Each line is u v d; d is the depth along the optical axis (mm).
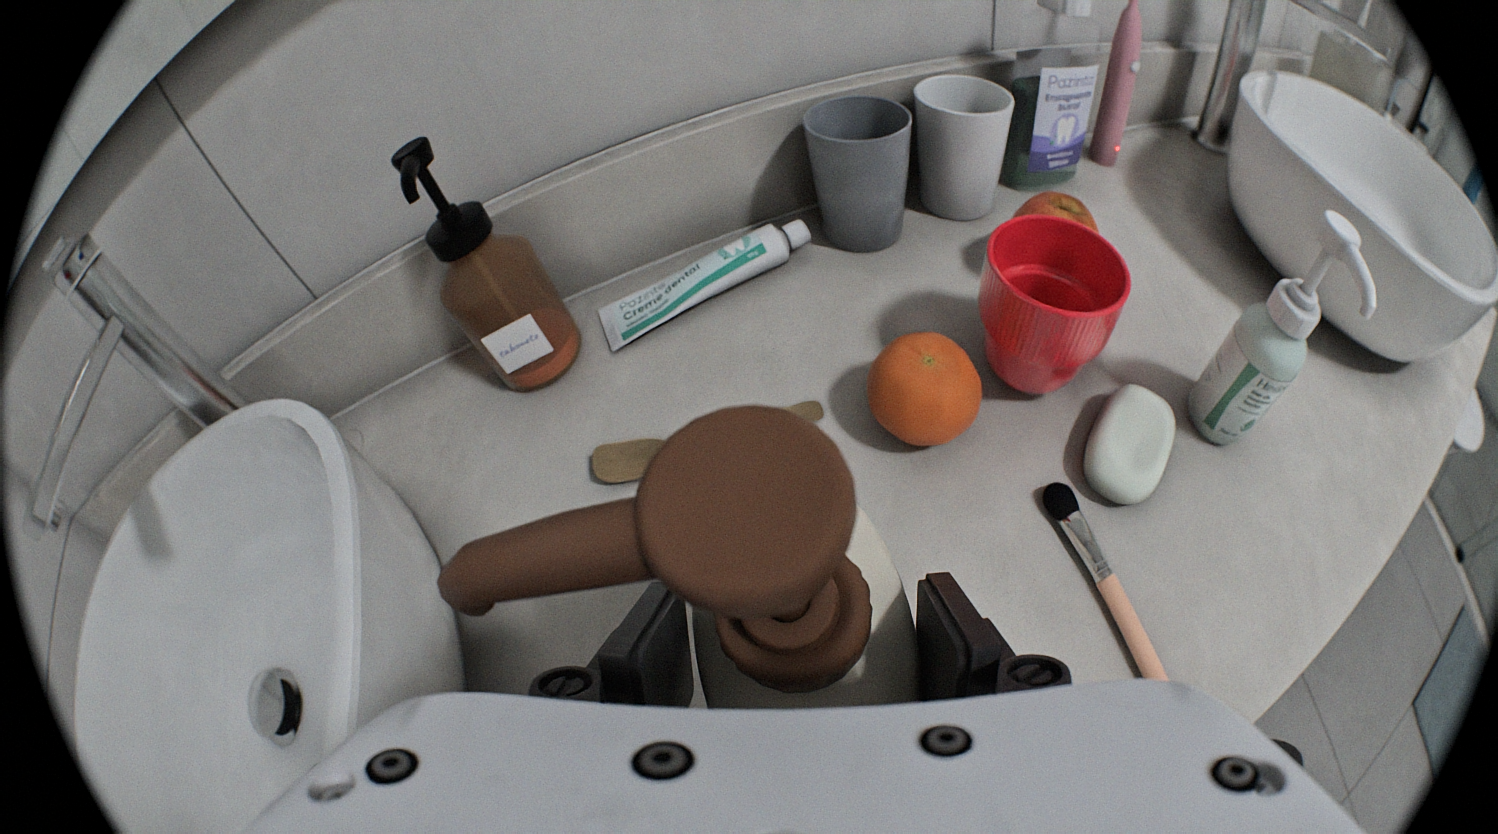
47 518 103
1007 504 279
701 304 395
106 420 277
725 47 325
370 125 267
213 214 242
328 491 287
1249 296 324
